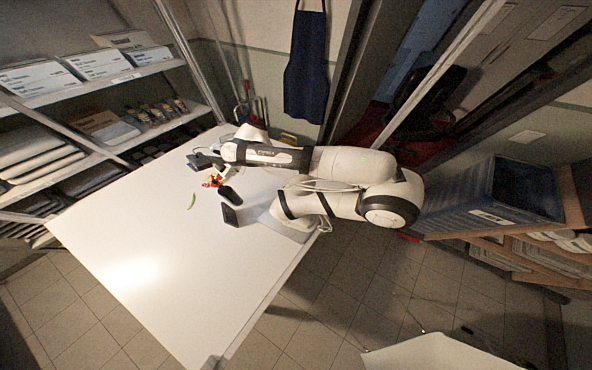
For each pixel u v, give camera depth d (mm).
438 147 2265
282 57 1111
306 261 1387
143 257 778
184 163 1152
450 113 1632
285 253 789
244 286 707
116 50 793
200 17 1164
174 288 703
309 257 1406
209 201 964
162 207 940
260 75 1329
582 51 1531
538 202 774
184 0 1118
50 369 1015
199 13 1143
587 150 759
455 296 1239
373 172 304
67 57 714
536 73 1536
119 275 733
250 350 1065
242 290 699
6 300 1225
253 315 651
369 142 2330
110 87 1106
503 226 810
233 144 398
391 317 1165
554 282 984
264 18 967
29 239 1025
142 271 742
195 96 1572
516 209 691
